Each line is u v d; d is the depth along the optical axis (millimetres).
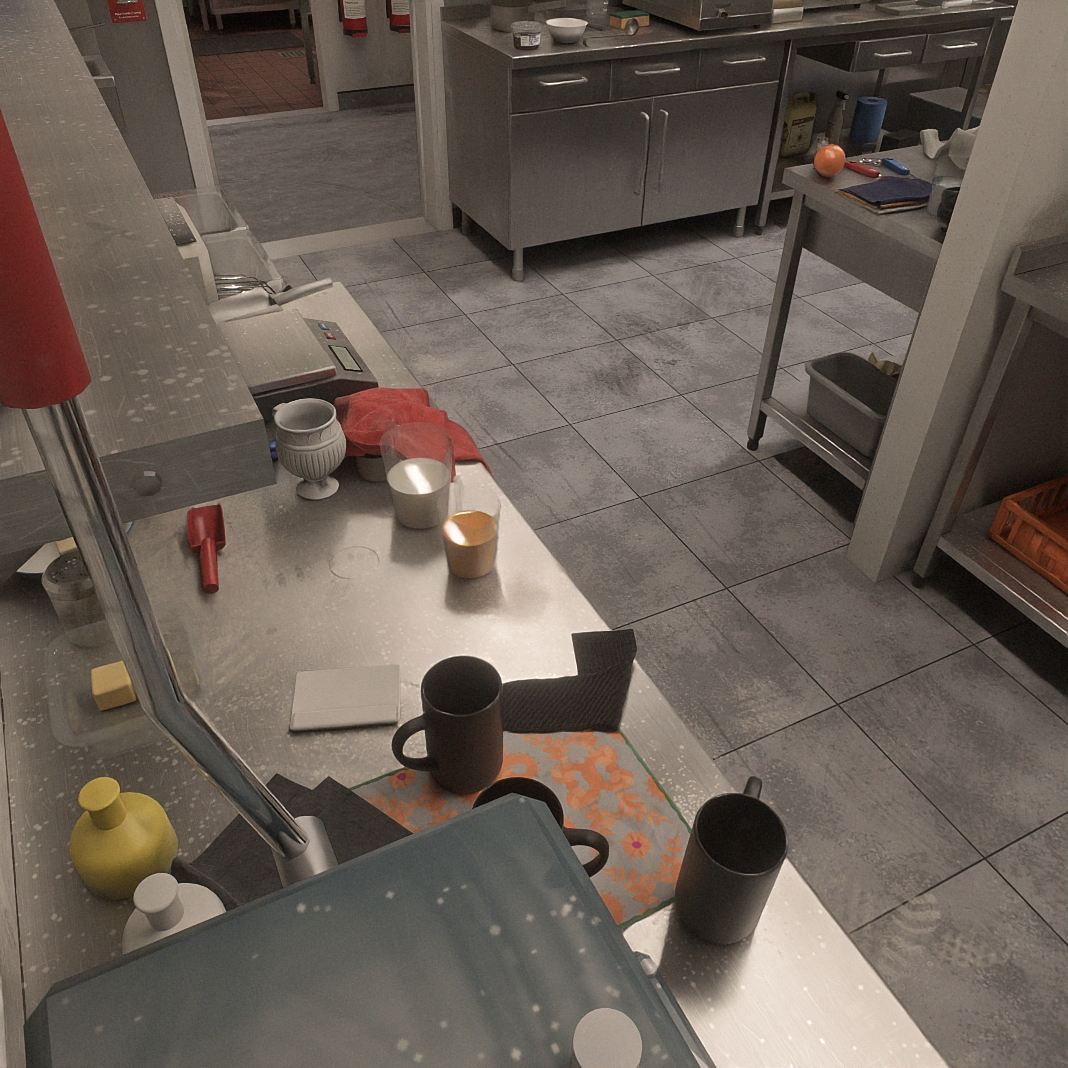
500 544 1258
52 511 430
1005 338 2051
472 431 3089
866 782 2037
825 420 2759
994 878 1864
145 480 437
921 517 2447
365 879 464
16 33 1073
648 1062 400
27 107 847
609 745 1000
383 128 5649
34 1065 404
